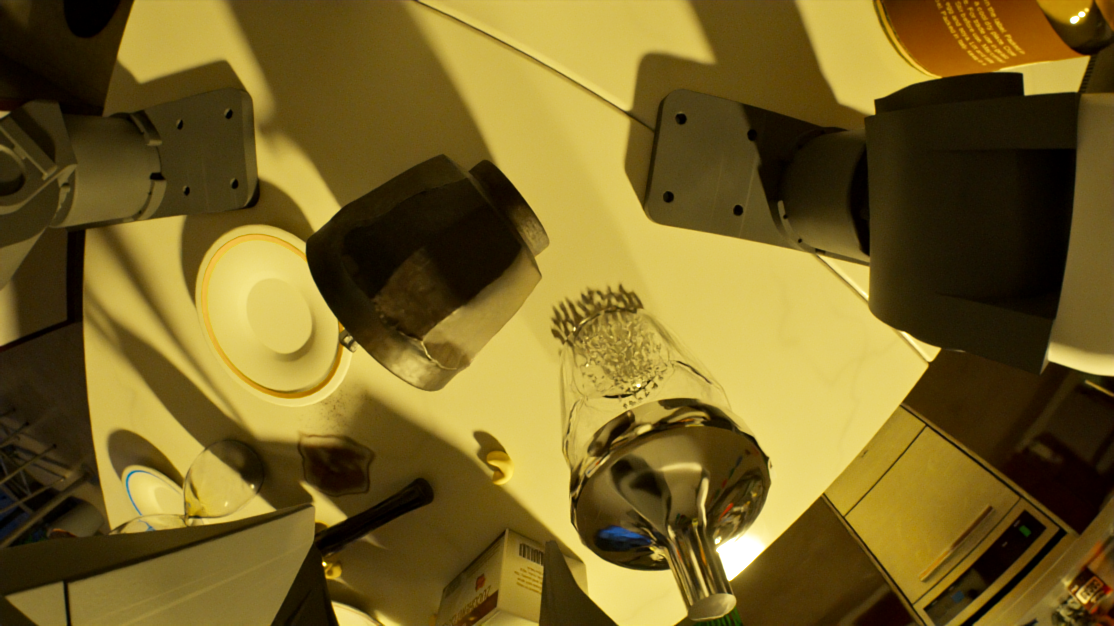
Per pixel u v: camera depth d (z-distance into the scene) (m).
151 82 0.164
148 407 0.247
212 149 0.173
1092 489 0.494
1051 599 0.502
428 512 0.275
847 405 0.244
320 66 0.170
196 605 0.056
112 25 0.786
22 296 0.811
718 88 0.176
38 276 0.856
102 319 0.219
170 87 0.166
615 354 0.219
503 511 0.274
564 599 0.065
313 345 0.219
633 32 0.167
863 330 0.224
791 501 0.276
